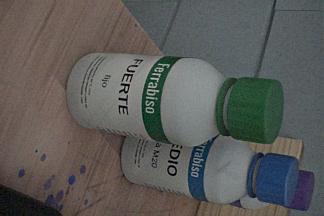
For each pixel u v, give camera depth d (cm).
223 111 17.4
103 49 23.2
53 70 20.1
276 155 22.2
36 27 18.8
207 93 17.5
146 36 26.9
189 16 51.0
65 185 21.5
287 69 41.6
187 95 17.4
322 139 36.6
